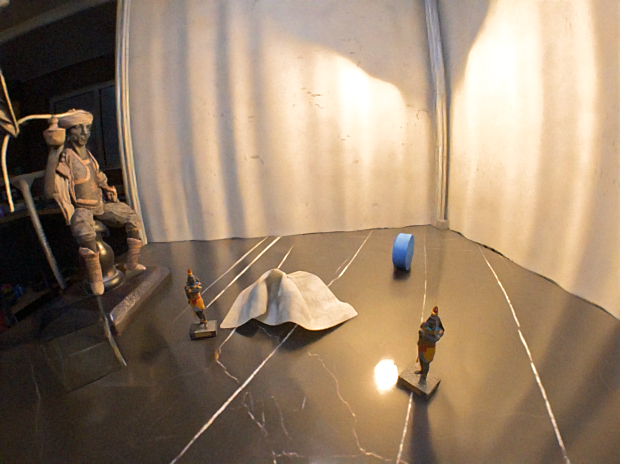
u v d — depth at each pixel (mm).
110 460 127
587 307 266
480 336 270
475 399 185
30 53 1253
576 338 219
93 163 340
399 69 667
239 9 591
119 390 201
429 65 674
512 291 355
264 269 525
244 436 171
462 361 237
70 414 157
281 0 594
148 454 141
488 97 500
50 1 861
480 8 442
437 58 630
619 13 173
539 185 383
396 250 462
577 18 235
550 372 187
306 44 636
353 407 200
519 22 346
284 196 729
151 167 677
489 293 362
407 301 375
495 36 427
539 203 387
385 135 716
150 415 179
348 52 648
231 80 640
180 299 402
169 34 590
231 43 613
